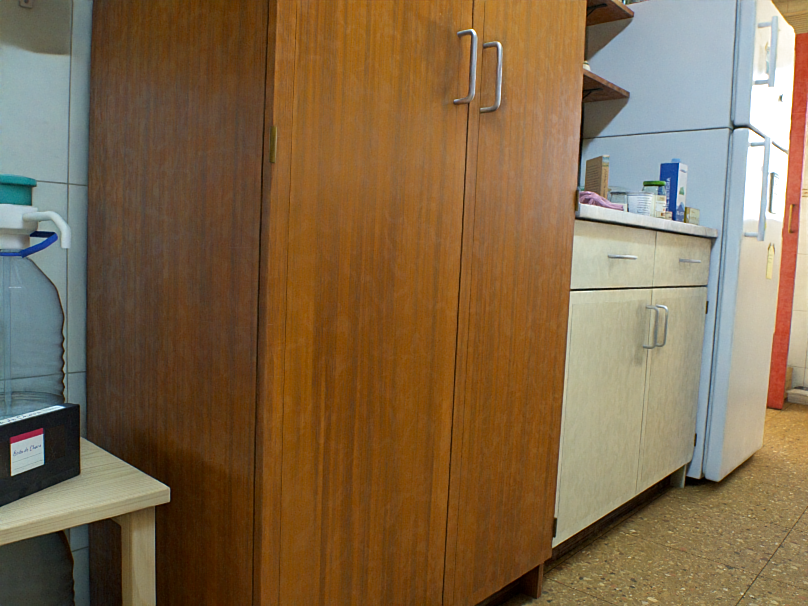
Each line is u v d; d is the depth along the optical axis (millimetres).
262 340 832
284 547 877
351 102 897
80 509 802
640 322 1768
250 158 837
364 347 958
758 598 1497
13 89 1087
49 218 900
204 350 925
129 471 944
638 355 1778
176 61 957
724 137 2145
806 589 1542
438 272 1070
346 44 881
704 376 2214
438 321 1081
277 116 809
